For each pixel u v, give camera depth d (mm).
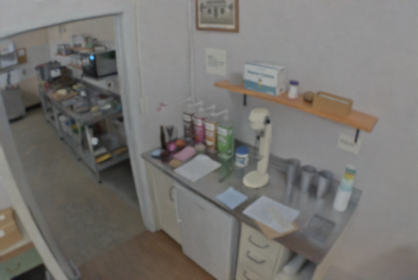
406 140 1196
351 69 1331
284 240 1334
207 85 2240
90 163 3392
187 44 2188
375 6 1074
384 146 1317
